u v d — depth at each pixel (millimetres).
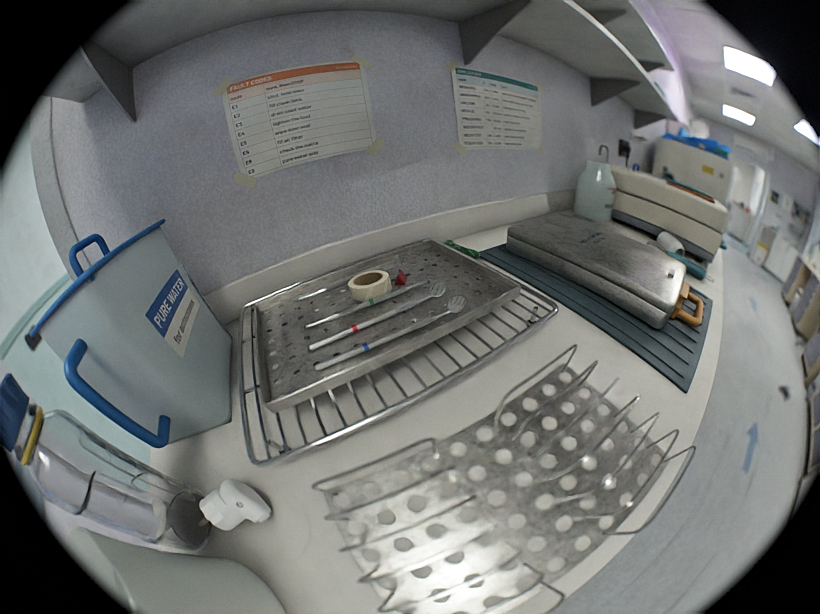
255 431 196
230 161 237
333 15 147
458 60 275
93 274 73
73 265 70
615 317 263
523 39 249
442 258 362
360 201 376
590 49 210
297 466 169
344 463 173
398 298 293
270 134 243
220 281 322
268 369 219
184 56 87
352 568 96
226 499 109
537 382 218
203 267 295
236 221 291
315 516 132
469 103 342
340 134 292
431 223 450
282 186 300
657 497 92
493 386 223
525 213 562
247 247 321
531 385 217
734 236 2642
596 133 542
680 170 634
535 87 363
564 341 254
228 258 312
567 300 302
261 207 301
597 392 193
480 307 243
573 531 99
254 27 111
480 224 511
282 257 362
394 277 332
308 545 109
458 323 239
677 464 105
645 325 242
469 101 339
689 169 583
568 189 622
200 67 118
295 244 362
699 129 1156
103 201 136
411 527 95
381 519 132
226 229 288
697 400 144
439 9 165
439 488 151
